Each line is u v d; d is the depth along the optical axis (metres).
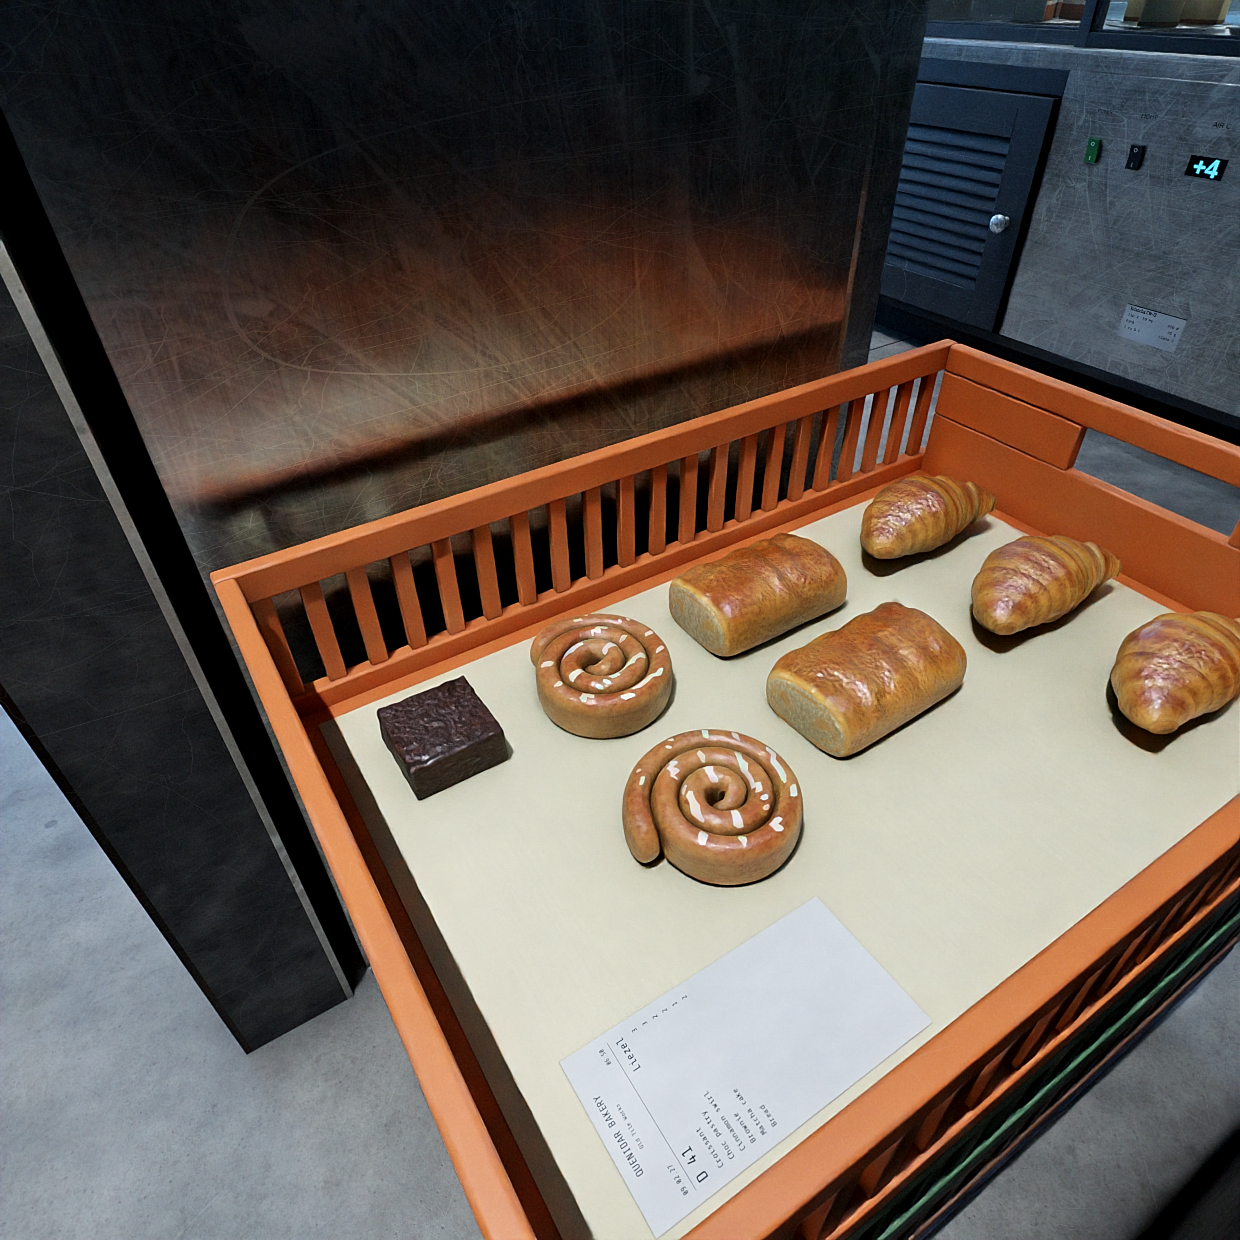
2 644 0.443
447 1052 0.254
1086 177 1.507
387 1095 0.713
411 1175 0.665
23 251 0.471
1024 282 1.677
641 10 0.465
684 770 0.447
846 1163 0.227
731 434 0.601
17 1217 0.651
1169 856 0.299
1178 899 0.301
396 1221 0.641
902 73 0.612
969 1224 0.629
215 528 0.492
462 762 0.473
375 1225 0.640
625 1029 0.369
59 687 0.473
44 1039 0.759
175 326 0.425
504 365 0.537
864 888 0.421
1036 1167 0.657
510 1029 0.371
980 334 1.804
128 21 0.354
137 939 0.834
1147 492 1.439
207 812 0.576
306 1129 0.694
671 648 0.570
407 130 0.434
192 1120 0.702
